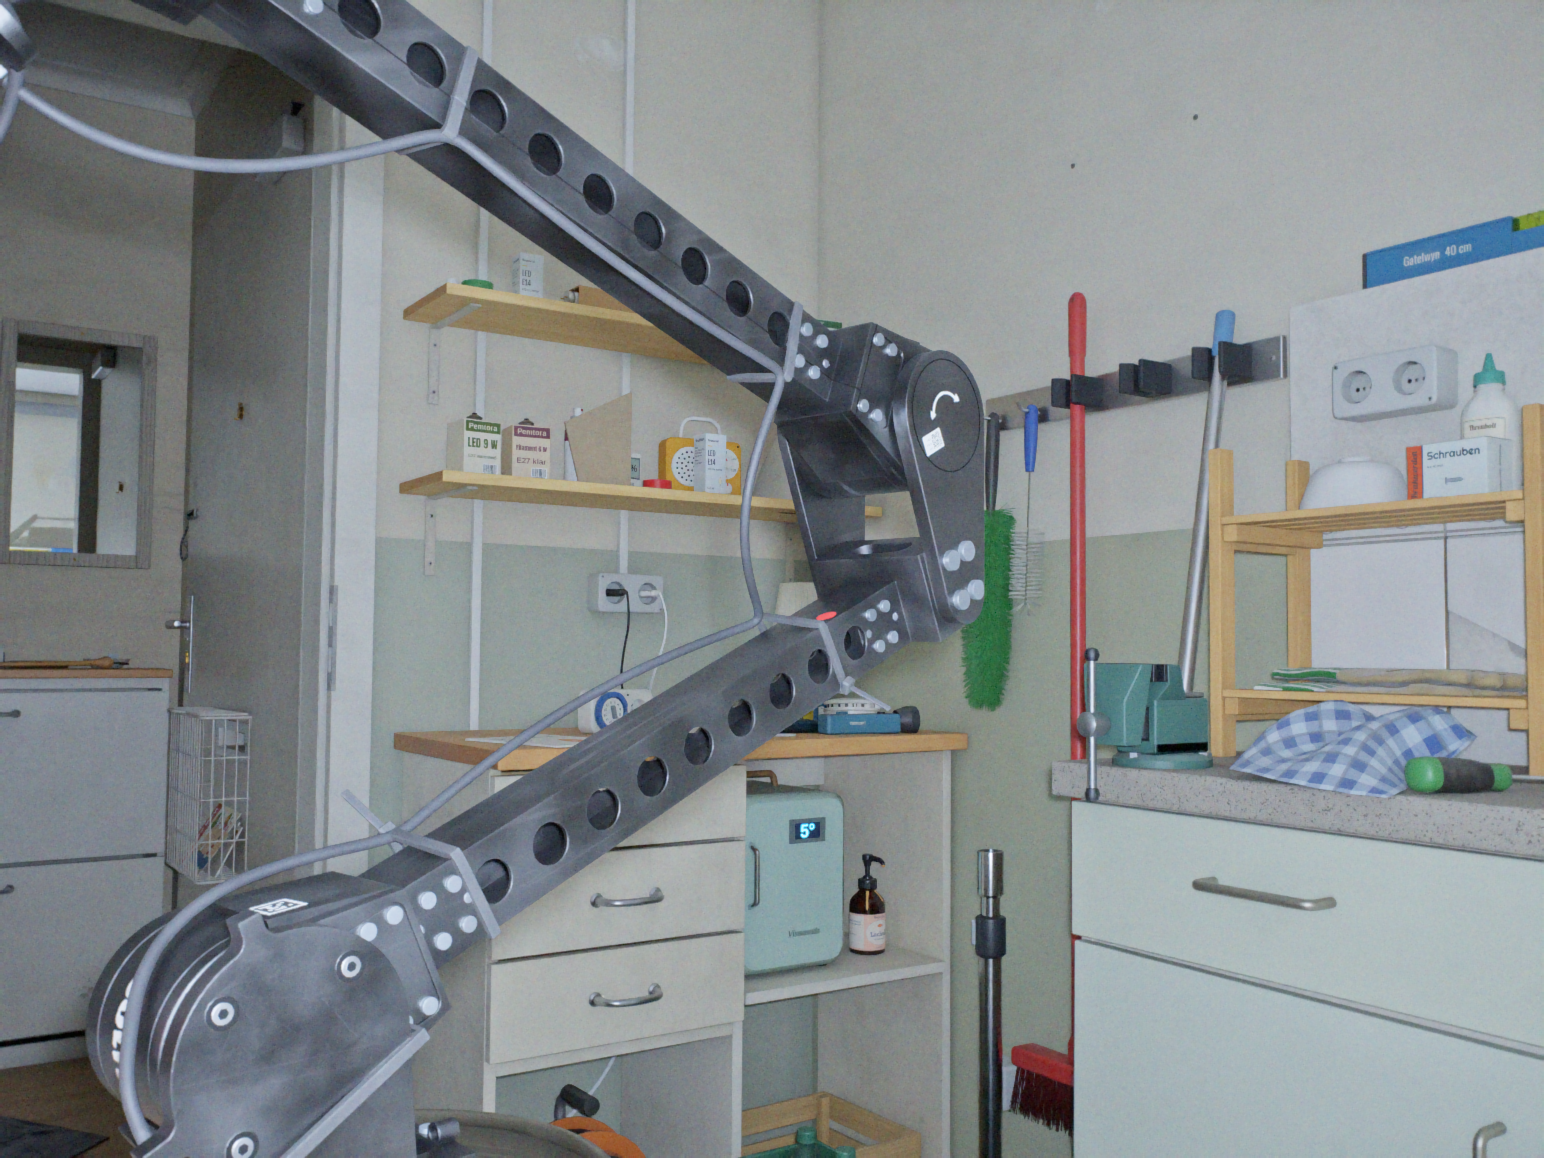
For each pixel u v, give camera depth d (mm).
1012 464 2238
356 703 2157
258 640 2682
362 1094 405
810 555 681
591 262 539
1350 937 1195
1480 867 1101
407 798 2131
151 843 3309
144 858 3299
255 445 2762
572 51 2433
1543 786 1227
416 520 2239
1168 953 1361
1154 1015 1373
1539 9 1544
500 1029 1829
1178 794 1328
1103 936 1433
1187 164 1957
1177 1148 1343
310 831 2161
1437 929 1129
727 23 2625
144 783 3305
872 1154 2240
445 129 463
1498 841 1067
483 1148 1715
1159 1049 1366
